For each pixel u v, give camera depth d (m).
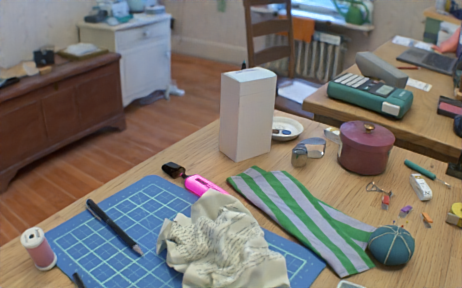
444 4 2.041
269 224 0.504
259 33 1.689
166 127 2.442
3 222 1.534
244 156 0.645
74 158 2.065
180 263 0.423
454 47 1.502
